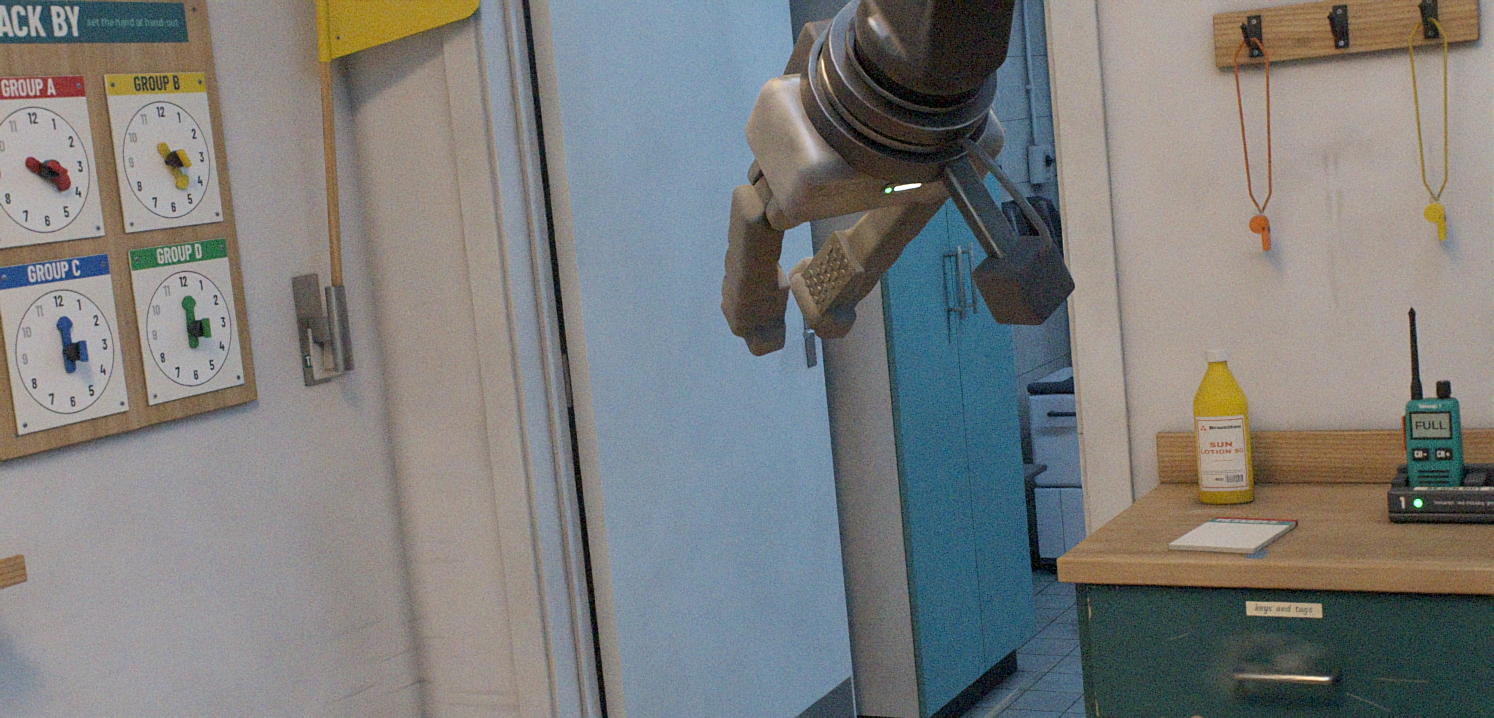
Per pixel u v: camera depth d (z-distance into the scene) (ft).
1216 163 8.357
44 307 8.657
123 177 9.091
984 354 15.189
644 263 11.258
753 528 12.408
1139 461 8.733
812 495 13.236
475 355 10.495
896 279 13.740
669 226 11.546
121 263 9.082
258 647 9.891
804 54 2.311
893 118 2.128
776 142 2.224
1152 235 8.545
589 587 12.607
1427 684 6.835
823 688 13.284
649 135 11.366
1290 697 7.086
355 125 10.662
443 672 10.950
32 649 8.629
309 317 10.288
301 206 10.278
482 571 10.699
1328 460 8.262
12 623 8.537
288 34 10.230
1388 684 6.903
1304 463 8.315
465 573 10.761
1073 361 8.808
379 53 10.504
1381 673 6.909
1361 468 8.199
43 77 8.691
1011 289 2.157
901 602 13.955
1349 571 6.871
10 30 8.553
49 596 8.722
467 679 10.871
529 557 10.465
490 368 10.401
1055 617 17.667
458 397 10.597
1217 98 8.313
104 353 8.956
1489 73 7.763
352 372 10.601
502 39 10.293
